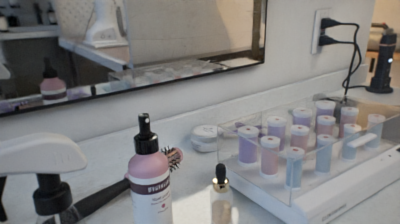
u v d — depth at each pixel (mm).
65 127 596
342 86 1031
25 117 554
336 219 484
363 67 1102
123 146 657
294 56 912
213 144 679
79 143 609
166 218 416
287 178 490
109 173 622
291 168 478
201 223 481
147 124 381
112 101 634
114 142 643
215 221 484
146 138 384
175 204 525
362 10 1033
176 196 545
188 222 484
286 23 856
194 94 745
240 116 831
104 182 594
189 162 649
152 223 408
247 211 503
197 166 634
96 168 636
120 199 543
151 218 405
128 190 567
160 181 393
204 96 764
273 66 874
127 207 523
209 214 499
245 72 820
